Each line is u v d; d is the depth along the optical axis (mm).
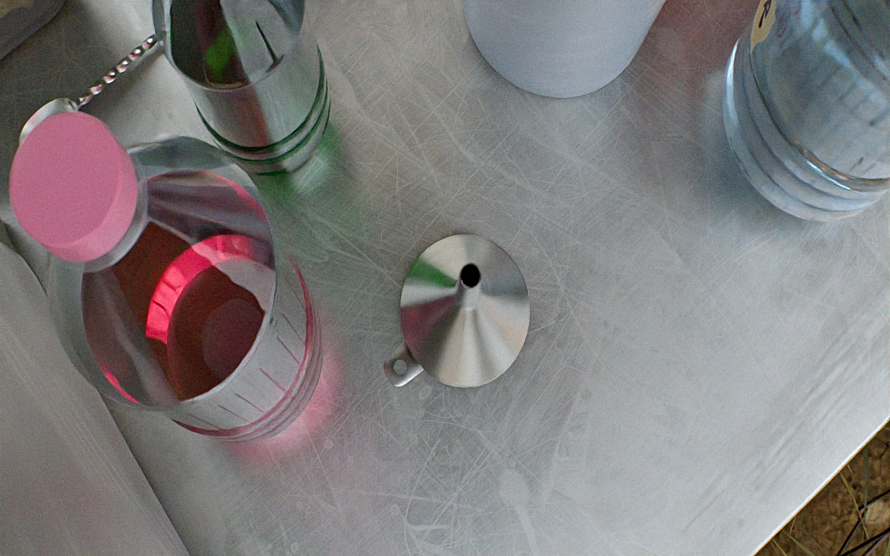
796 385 517
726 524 505
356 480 509
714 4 551
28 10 550
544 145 537
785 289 525
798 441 512
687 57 546
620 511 506
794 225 531
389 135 538
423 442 512
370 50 546
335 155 536
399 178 534
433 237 529
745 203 533
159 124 539
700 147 538
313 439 512
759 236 530
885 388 517
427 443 512
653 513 506
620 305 524
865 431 513
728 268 527
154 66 544
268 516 506
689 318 523
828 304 524
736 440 512
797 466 510
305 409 514
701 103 542
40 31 548
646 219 531
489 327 491
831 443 512
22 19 549
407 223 530
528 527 505
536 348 520
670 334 521
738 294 525
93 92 534
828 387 517
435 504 507
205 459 510
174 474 509
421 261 517
